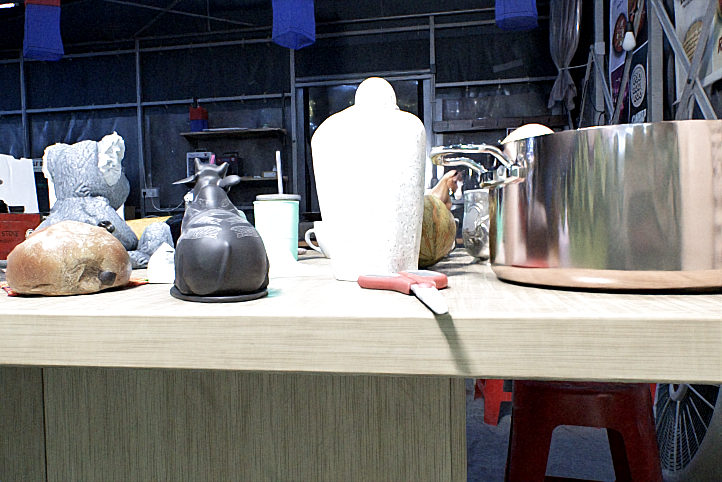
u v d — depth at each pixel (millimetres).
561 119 4404
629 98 3010
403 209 520
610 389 1099
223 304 391
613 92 3273
